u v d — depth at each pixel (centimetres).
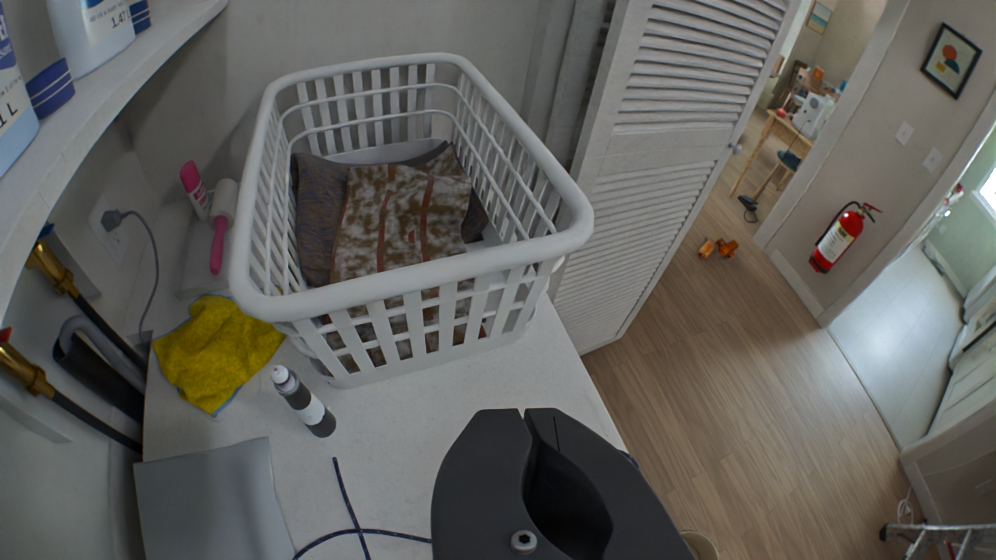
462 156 68.8
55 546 12.3
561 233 35.9
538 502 13.0
